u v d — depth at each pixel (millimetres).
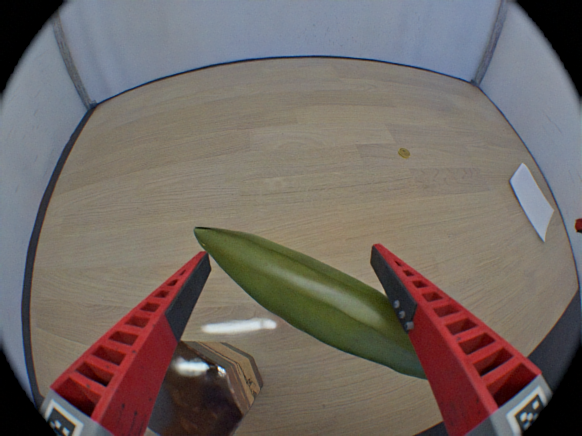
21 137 217
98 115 450
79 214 304
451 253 278
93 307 234
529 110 371
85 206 311
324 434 179
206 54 491
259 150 356
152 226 295
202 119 398
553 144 308
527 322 212
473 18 338
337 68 499
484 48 430
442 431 159
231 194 318
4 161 172
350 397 201
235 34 455
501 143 411
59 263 258
